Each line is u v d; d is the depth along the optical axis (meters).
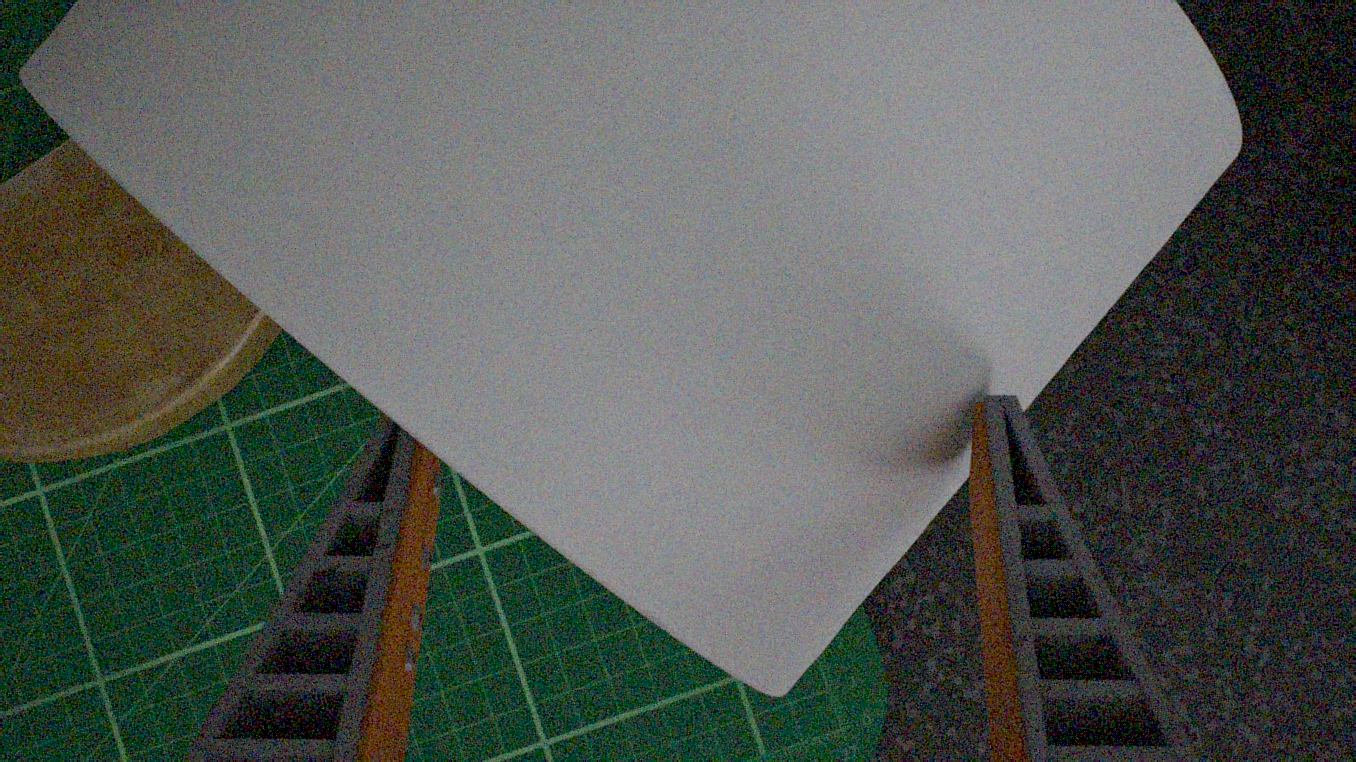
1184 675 0.563
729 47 0.257
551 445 0.258
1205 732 0.562
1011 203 0.272
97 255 0.553
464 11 0.259
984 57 0.264
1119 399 0.570
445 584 0.572
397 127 0.258
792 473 0.272
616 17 0.257
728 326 0.261
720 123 0.257
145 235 0.552
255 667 0.249
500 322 0.256
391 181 0.257
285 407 0.577
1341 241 0.570
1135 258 0.300
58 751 0.573
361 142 0.258
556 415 0.258
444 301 0.256
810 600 0.287
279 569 0.574
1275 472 0.566
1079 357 0.571
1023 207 0.274
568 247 0.256
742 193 0.259
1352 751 0.560
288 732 0.251
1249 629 0.563
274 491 0.576
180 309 0.551
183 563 0.575
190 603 0.574
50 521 0.578
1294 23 0.575
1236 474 0.567
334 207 0.258
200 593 0.575
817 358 0.267
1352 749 0.560
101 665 0.574
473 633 0.570
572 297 0.257
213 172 0.262
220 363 0.551
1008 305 0.280
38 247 0.553
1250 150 0.573
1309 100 0.573
